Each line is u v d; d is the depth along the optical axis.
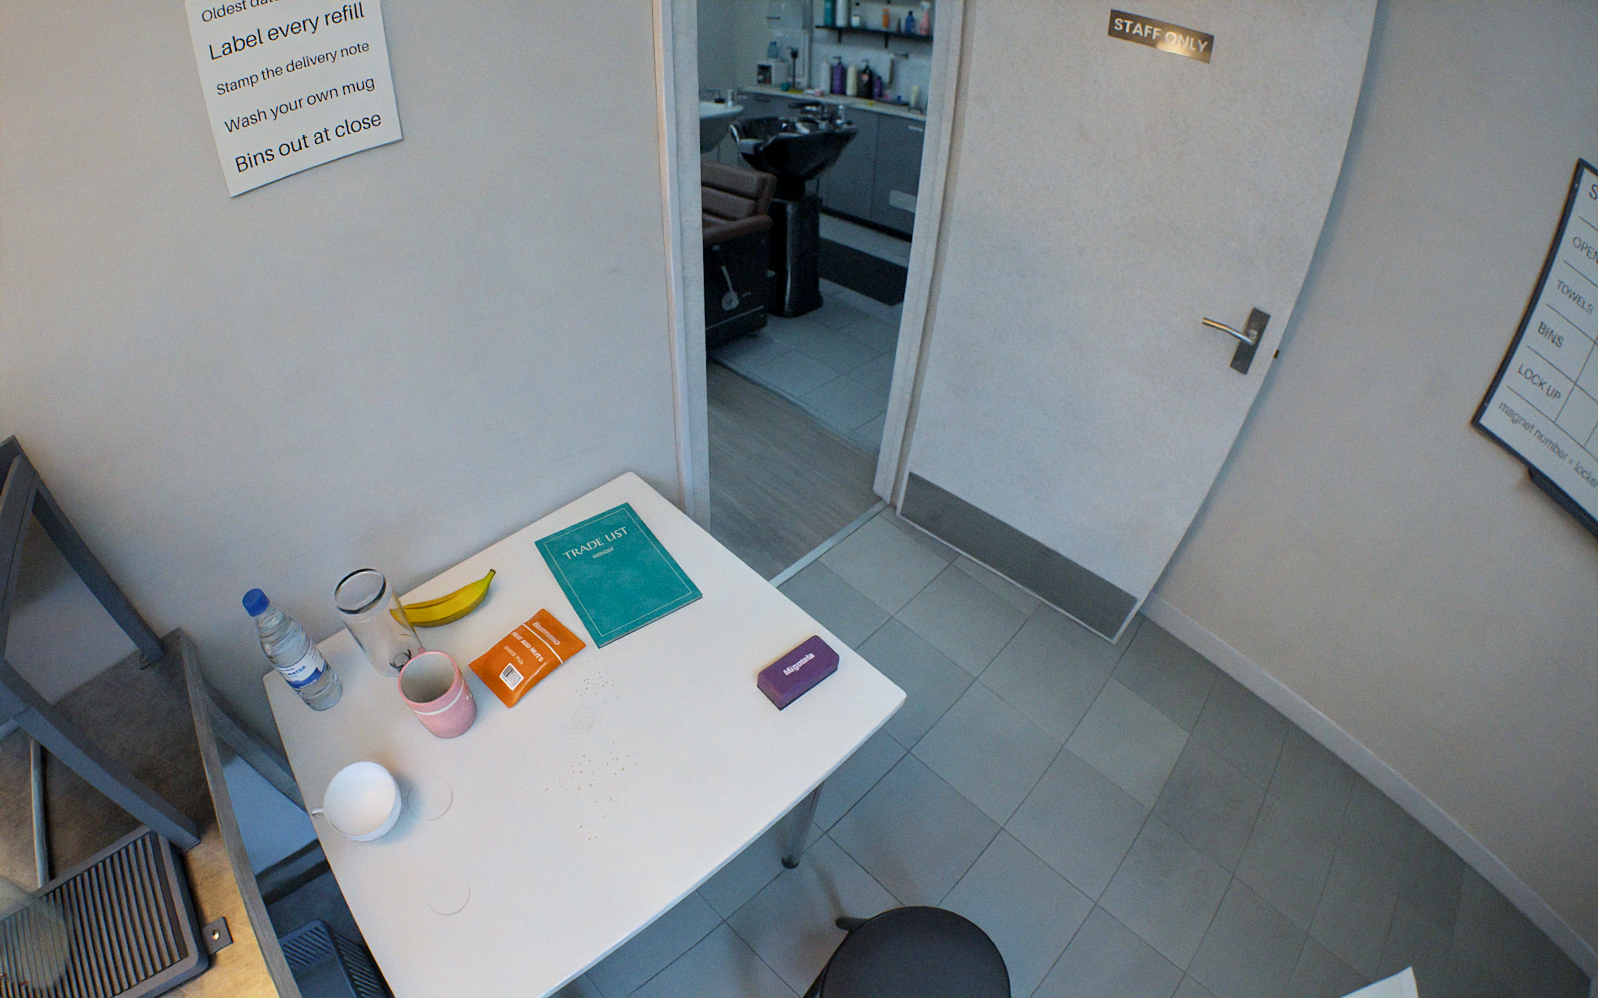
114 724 0.564
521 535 1.040
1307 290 1.028
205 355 0.585
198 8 0.380
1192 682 1.576
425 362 0.799
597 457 1.107
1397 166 0.722
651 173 0.874
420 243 0.708
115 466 0.554
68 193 0.385
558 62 0.686
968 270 1.490
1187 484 1.316
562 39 0.670
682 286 1.008
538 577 0.972
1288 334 1.112
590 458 1.097
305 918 0.989
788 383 2.753
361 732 0.764
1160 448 1.332
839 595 1.890
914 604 1.856
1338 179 0.851
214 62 0.426
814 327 3.147
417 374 0.800
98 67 0.342
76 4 0.286
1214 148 0.911
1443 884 0.894
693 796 0.716
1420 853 0.994
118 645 0.635
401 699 0.806
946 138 1.366
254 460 0.690
